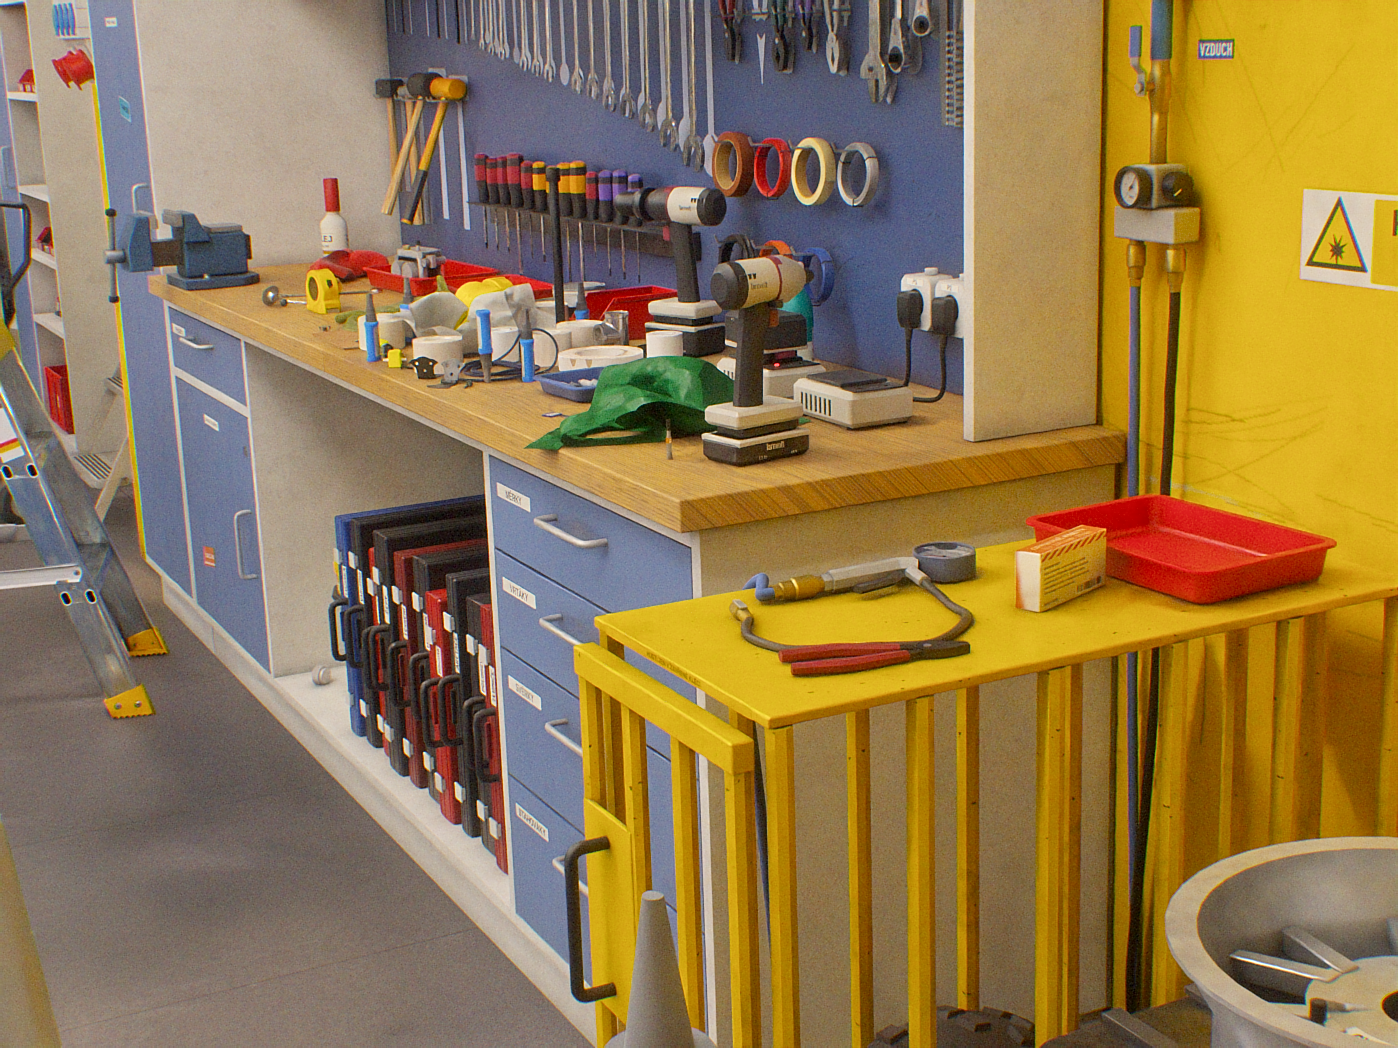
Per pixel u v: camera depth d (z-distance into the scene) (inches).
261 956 127.42
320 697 159.61
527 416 108.42
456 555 133.71
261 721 171.27
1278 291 88.90
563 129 152.80
